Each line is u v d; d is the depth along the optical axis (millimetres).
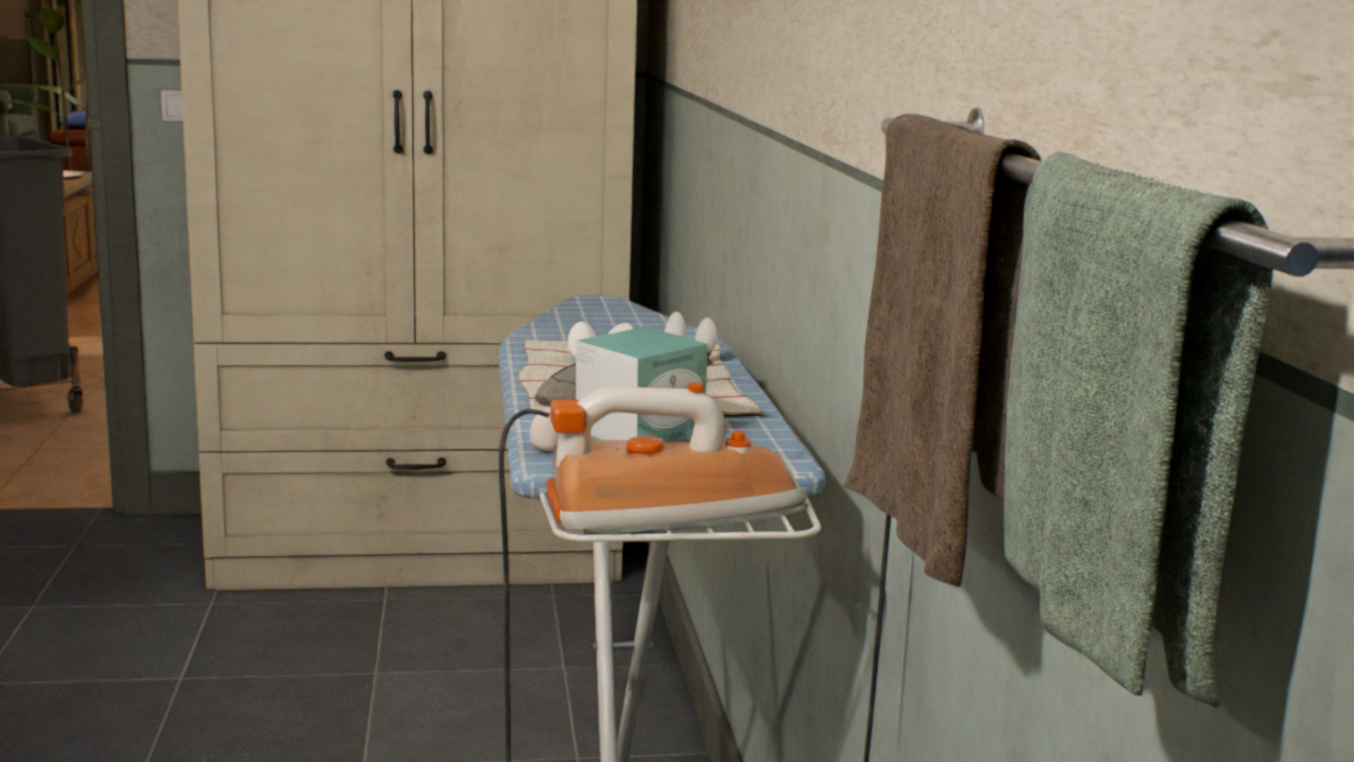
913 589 1639
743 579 2633
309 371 3500
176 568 3734
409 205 3427
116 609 3480
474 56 3372
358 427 3549
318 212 3411
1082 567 934
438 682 3170
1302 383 879
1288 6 893
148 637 3338
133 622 3413
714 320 2932
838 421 1965
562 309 2621
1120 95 1121
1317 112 863
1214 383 842
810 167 2121
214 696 3074
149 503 4090
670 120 3547
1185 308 813
